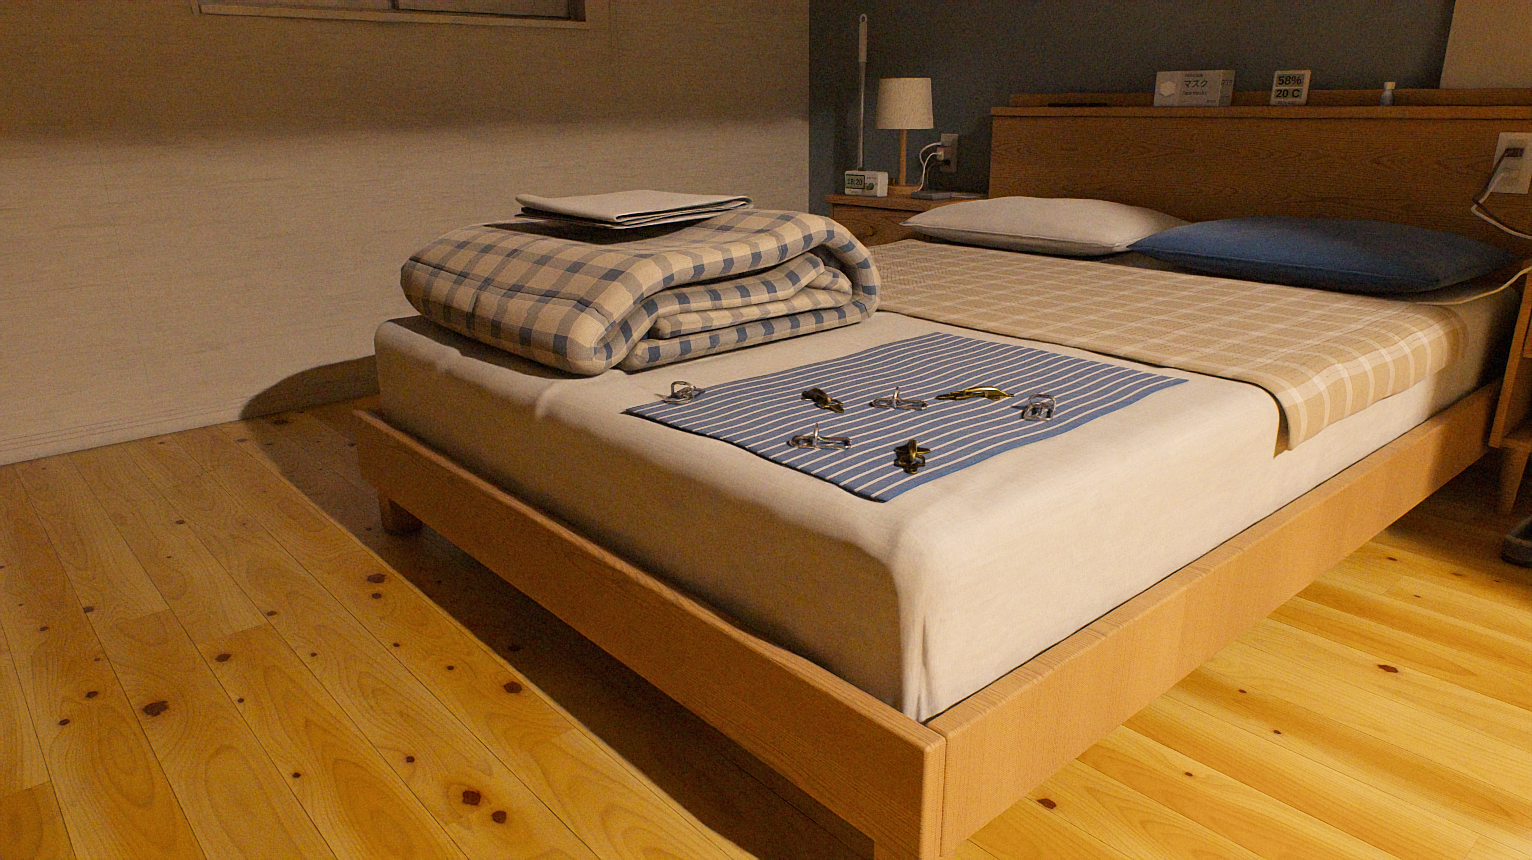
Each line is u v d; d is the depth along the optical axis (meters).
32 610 1.675
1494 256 2.002
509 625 1.611
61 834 1.160
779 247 1.567
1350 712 1.362
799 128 3.732
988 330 1.687
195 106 2.448
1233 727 1.332
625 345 1.435
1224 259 2.109
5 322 2.301
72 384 2.415
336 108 2.660
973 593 0.958
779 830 1.154
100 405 2.463
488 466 1.576
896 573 0.936
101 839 1.151
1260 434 1.332
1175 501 1.210
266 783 1.243
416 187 2.848
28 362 2.347
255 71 2.515
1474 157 2.110
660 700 1.406
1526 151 2.037
